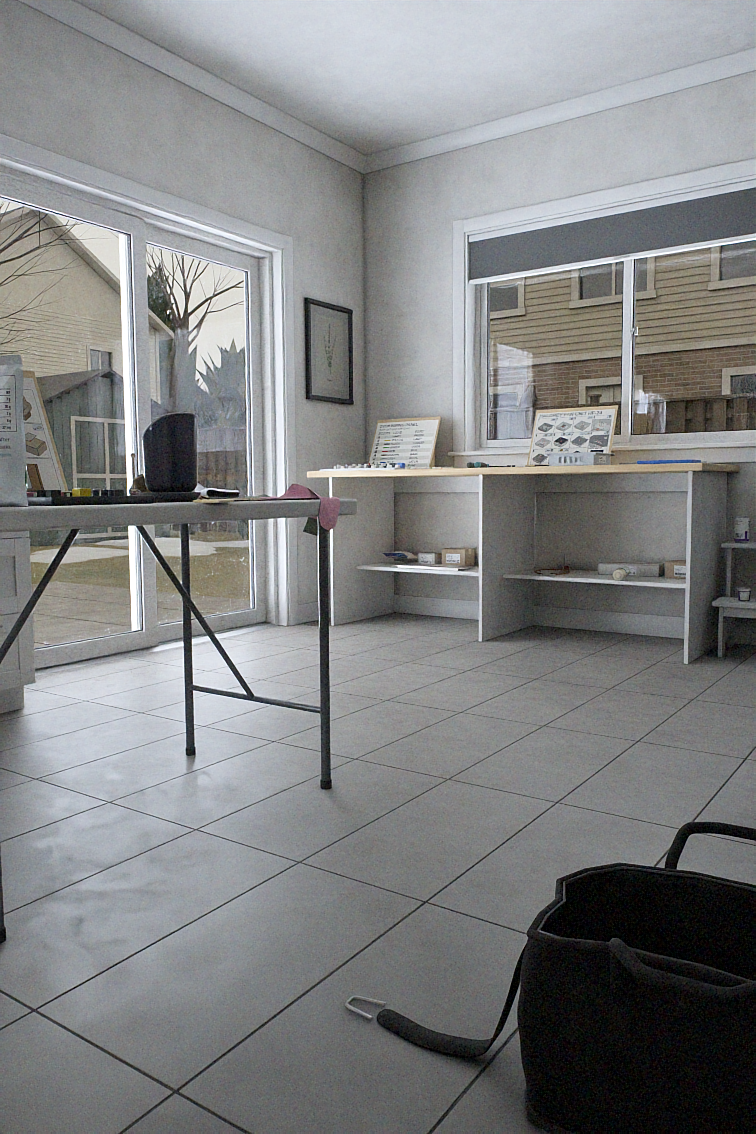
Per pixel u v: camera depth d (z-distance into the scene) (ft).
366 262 17.246
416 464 16.065
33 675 9.764
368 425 17.521
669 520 14.209
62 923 5.018
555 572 14.781
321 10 11.695
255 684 11.106
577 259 14.822
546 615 15.556
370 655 12.965
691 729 8.905
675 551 14.191
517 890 5.384
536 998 3.333
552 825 6.413
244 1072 3.726
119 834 6.309
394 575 17.436
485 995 4.276
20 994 4.315
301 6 11.594
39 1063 3.794
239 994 4.300
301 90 14.042
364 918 5.050
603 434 14.151
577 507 15.102
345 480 15.901
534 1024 3.345
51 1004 4.228
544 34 12.360
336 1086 3.634
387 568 15.932
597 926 3.978
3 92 10.861
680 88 13.573
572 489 15.064
